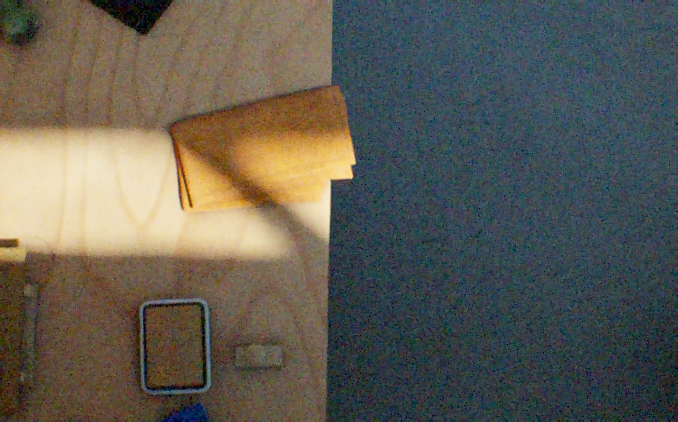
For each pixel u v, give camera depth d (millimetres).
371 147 2159
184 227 1191
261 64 1246
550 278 2088
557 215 2124
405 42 2223
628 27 2242
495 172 2147
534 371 2037
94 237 1187
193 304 1158
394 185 2137
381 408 2016
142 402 1137
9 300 1131
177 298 1169
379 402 2019
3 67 1243
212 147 1201
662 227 2119
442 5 2249
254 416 1134
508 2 2253
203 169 1193
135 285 1172
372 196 2131
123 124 1224
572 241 2109
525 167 2151
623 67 2215
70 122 1224
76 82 1238
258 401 1139
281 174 1197
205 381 1137
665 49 2229
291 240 1188
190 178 1182
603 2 2257
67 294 1168
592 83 2204
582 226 2118
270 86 1238
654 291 2082
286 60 1248
